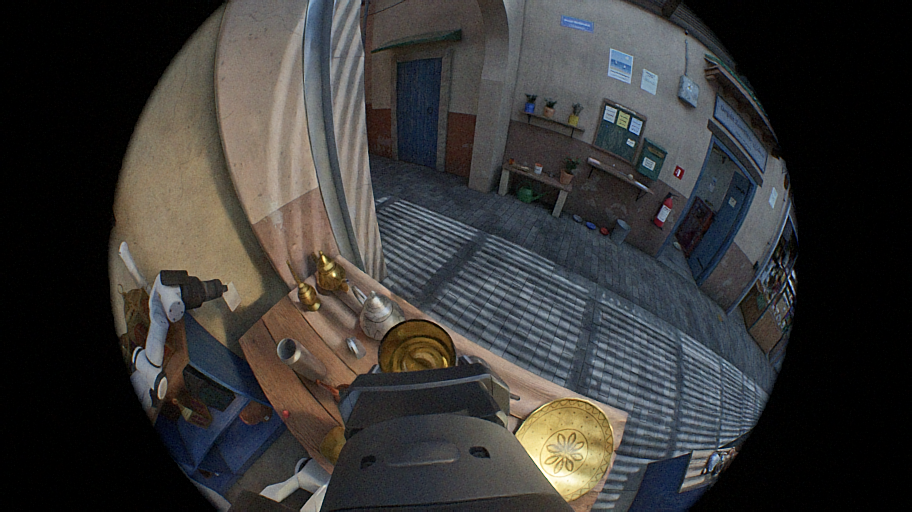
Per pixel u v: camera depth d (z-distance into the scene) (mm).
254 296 742
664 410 827
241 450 417
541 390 487
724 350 988
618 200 2286
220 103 186
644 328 1453
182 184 263
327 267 611
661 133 1410
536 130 2414
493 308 1604
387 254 1946
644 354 1258
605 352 1317
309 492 238
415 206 2597
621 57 1126
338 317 608
